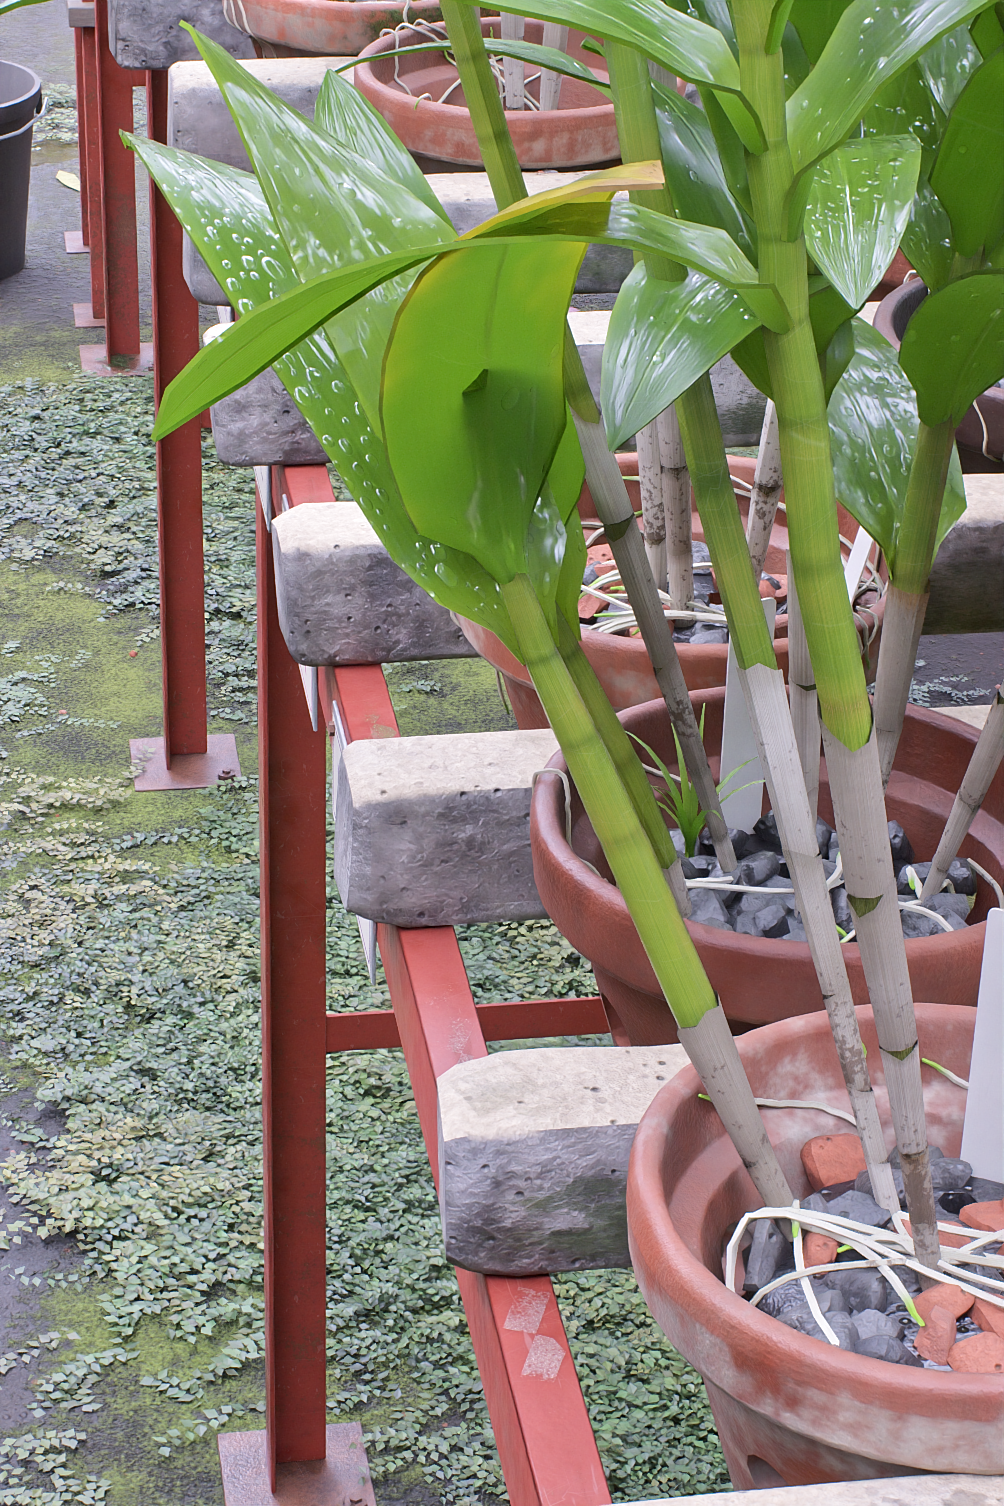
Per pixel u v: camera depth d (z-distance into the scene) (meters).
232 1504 1.978
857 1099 0.907
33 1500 1.969
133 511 3.193
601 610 1.250
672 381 0.829
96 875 2.604
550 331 0.820
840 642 0.789
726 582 0.873
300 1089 1.881
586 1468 0.912
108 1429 2.038
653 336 0.839
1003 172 0.997
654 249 0.710
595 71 1.825
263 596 1.697
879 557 1.259
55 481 3.277
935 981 0.997
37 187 4.042
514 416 0.827
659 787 1.054
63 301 3.708
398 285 0.840
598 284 1.695
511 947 2.532
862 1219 0.914
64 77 4.431
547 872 1.038
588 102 1.821
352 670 1.328
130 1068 2.376
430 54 1.819
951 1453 0.822
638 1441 2.022
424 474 0.823
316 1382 1.985
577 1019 1.891
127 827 2.685
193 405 0.733
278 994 1.848
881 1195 0.914
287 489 1.486
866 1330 0.873
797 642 1.006
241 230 0.885
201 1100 2.333
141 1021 2.436
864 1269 0.893
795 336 0.750
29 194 4.019
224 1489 1.990
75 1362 2.080
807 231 0.792
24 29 4.619
